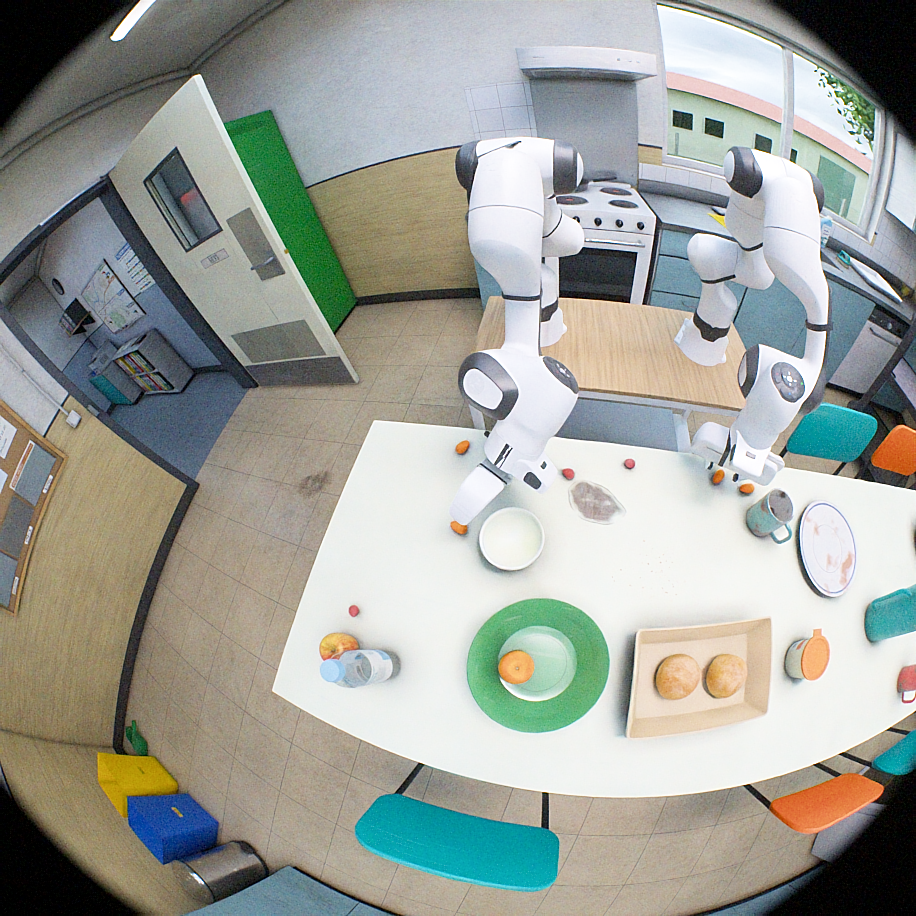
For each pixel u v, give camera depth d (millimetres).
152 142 614
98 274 1666
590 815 672
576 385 438
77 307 2076
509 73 918
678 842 444
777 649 372
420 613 604
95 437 1191
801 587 413
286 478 1847
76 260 1477
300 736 1042
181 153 729
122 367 2766
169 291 1563
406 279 2422
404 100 1155
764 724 296
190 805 695
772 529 463
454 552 660
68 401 982
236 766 938
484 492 501
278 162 1444
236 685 1203
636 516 613
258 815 768
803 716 257
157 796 587
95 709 838
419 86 1063
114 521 1335
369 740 473
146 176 780
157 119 510
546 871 226
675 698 381
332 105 1181
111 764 543
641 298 1455
